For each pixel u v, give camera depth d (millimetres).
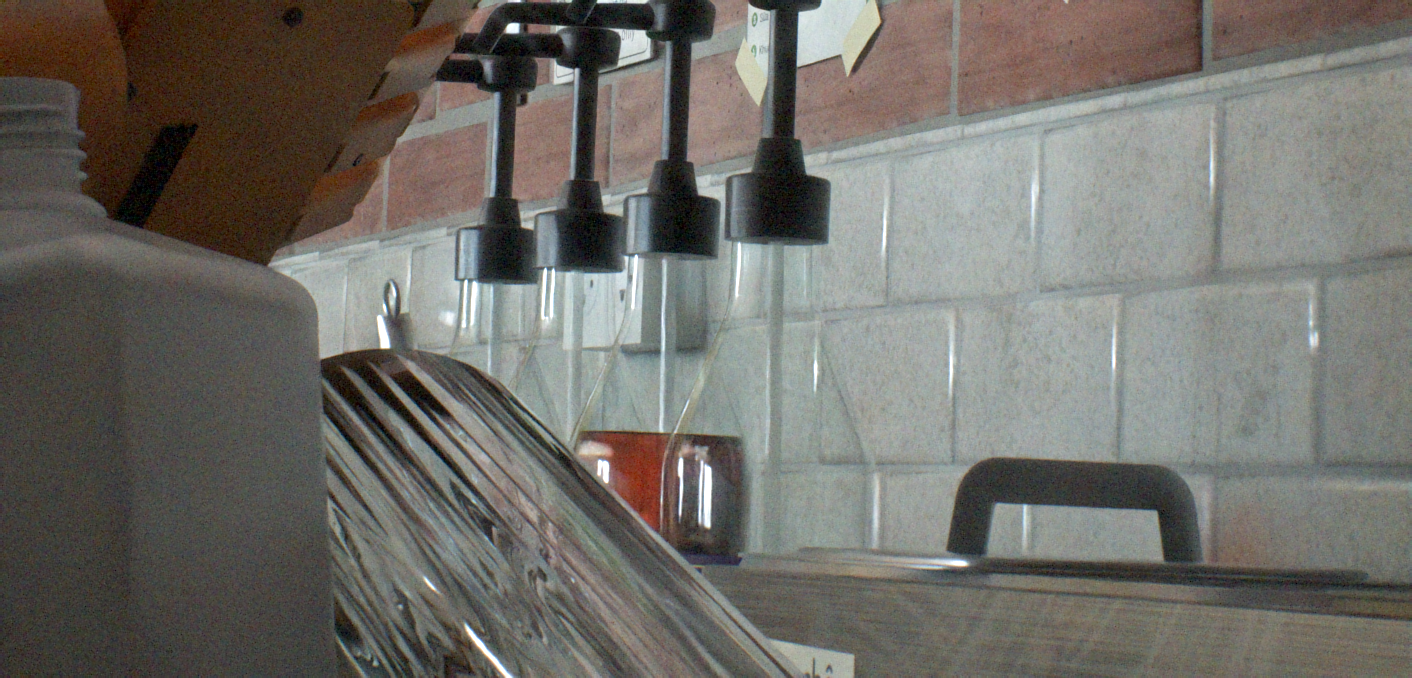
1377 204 1265
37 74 620
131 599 450
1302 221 1311
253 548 492
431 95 2345
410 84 767
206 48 674
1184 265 1390
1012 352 1520
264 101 699
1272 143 1336
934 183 1608
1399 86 1260
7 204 490
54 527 446
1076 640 833
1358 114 1283
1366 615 721
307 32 695
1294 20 1333
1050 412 1482
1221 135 1375
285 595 501
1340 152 1292
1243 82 1360
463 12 768
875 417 1643
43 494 446
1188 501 1037
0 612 445
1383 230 1260
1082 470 1024
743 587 1023
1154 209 1417
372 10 707
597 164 2031
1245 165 1353
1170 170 1408
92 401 451
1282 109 1332
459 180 2274
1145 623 804
